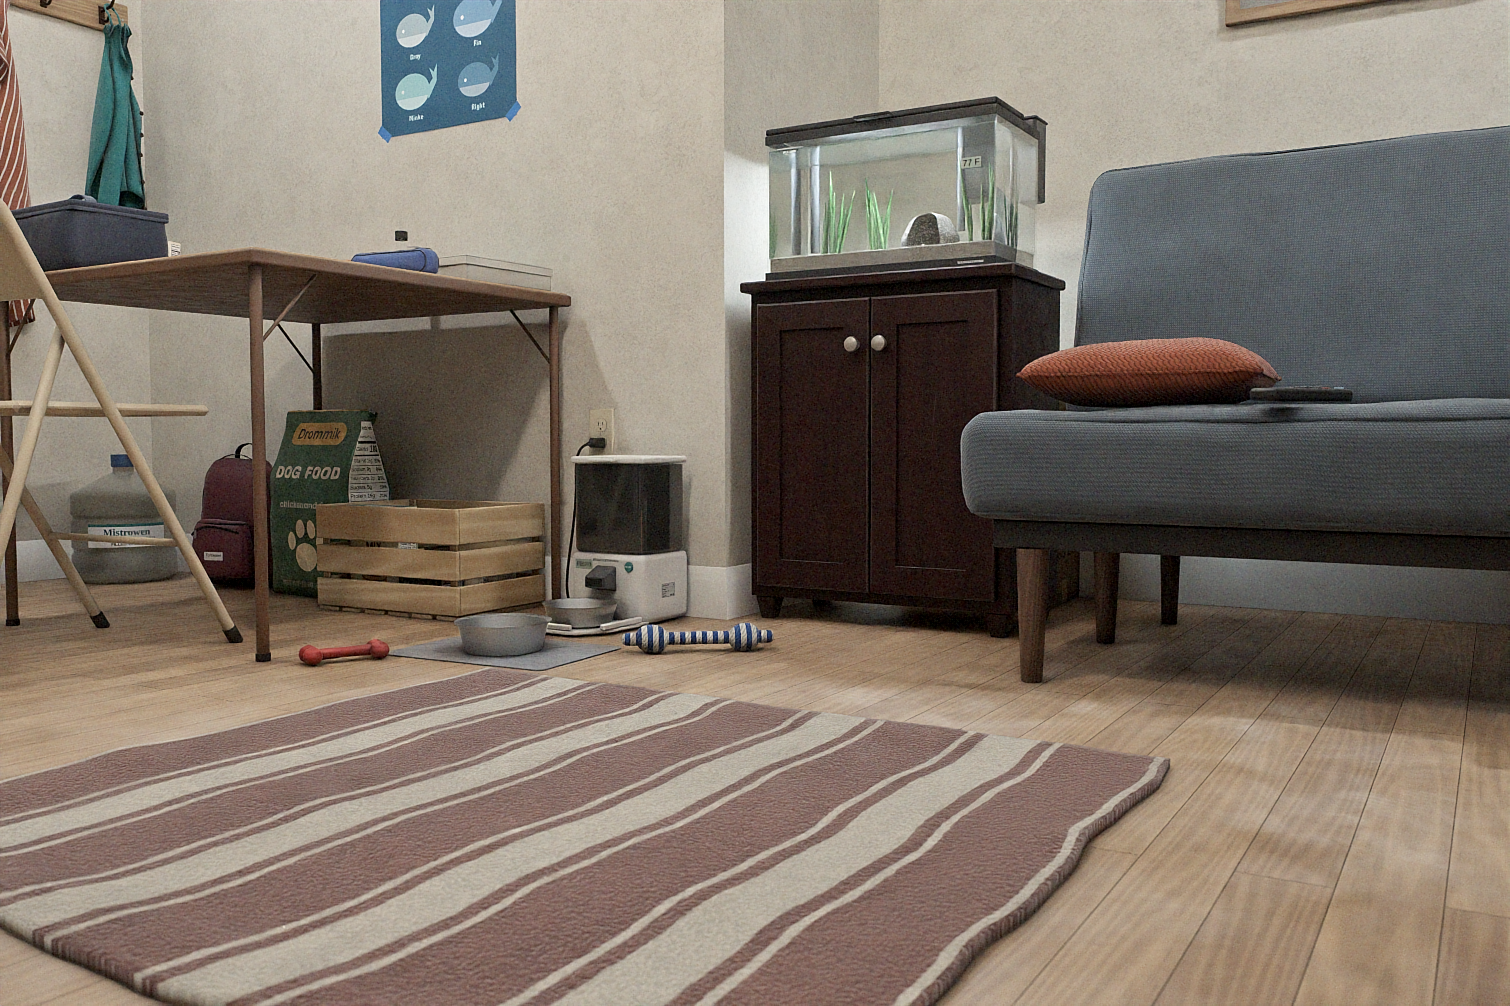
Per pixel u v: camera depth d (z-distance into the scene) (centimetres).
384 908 102.6
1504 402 163.8
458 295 262.0
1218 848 119.2
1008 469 194.3
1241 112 283.1
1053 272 307.0
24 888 105.7
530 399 295.6
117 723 171.9
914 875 110.0
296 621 266.3
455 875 110.3
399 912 101.7
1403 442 166.0
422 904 103.5
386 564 273.5
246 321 347.8
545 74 288.9
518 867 112.3
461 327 306.0
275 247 340.1
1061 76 303.9
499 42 295.5
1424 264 218.8
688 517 273.7
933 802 132.0
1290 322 227.4
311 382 335.0
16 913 100.3
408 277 242.7
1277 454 174.0
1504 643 235.9
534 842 119.1
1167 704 183.0
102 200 347.0
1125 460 184.8
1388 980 90.3
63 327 206.9
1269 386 206.7
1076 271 304.1
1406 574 269.0
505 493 301.0
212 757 150.6
